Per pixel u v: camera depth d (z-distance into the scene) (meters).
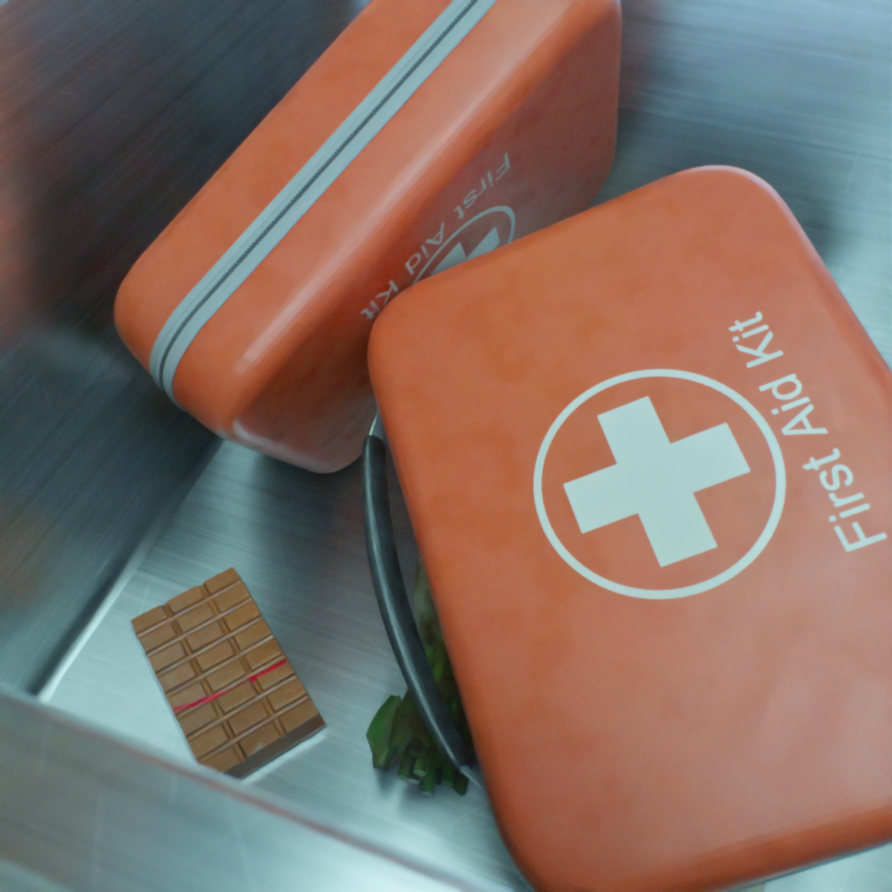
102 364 0.392
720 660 0.265
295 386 0.355
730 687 0.261
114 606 0.435
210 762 0.370
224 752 0.373
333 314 0.335
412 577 0.446
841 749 0.246
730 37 0.435
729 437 0.291
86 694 0.406
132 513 0.444
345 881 0.117
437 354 0.338
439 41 0.328
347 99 0.332
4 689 0.137
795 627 0.262
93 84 0.343
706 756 0.255
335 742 0.391
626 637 0.275
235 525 0.467
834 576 0.265
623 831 0.254
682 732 0.260
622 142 0.497
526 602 0.289
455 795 0.376
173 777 0.126
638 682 0.269
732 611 0.269
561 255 0.340
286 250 0.327
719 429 0.294
